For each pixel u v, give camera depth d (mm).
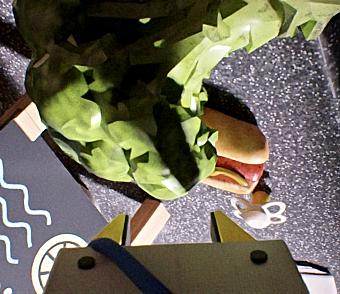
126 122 207
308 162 375
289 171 390
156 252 163
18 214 355
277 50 305
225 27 229
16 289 365
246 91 339
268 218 397
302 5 224
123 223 231
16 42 374
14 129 340
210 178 361
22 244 362
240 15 229
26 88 243
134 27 241
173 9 238
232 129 338
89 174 490
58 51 210
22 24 220
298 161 378
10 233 352
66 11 209
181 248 166
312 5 227
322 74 308
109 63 202
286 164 385
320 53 297
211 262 157
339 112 329
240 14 229
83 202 403
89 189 513
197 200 464
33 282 376
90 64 204
